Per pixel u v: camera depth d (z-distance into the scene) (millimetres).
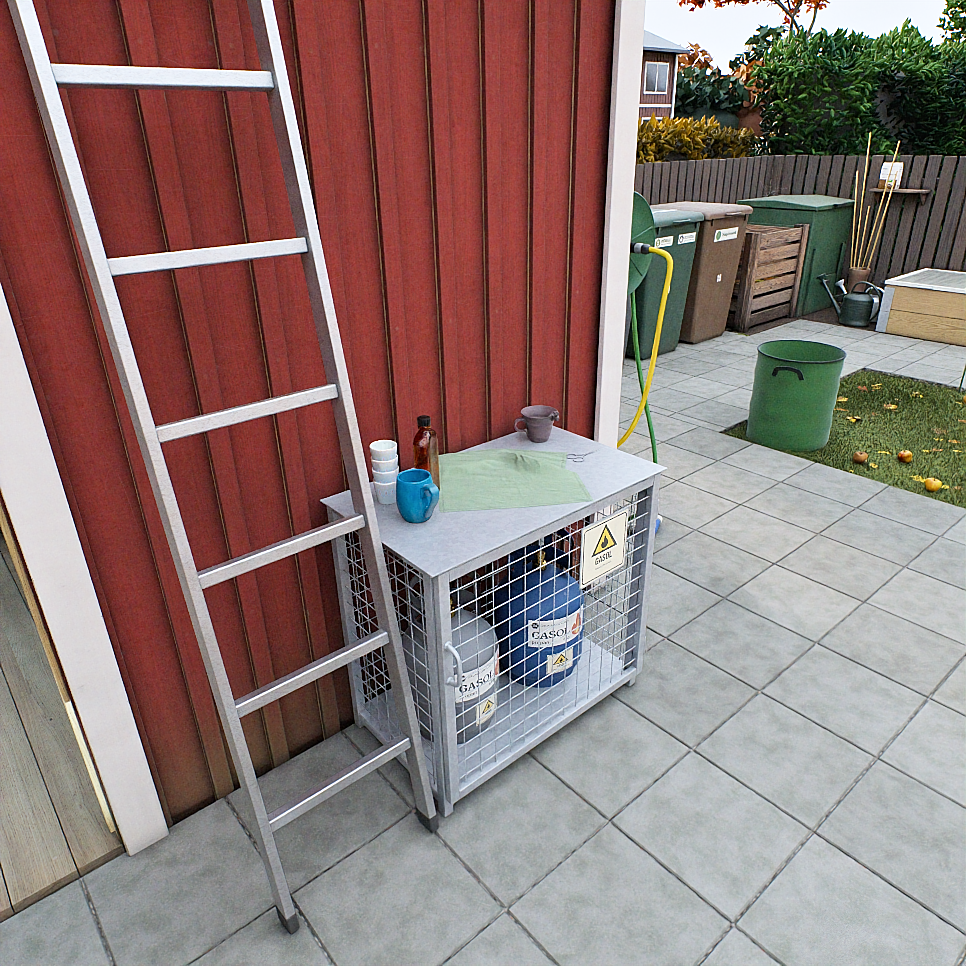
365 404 1820
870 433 4123
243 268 1511
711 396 4663
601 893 1633
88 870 1733
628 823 1796
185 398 1520
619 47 1928
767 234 5890
